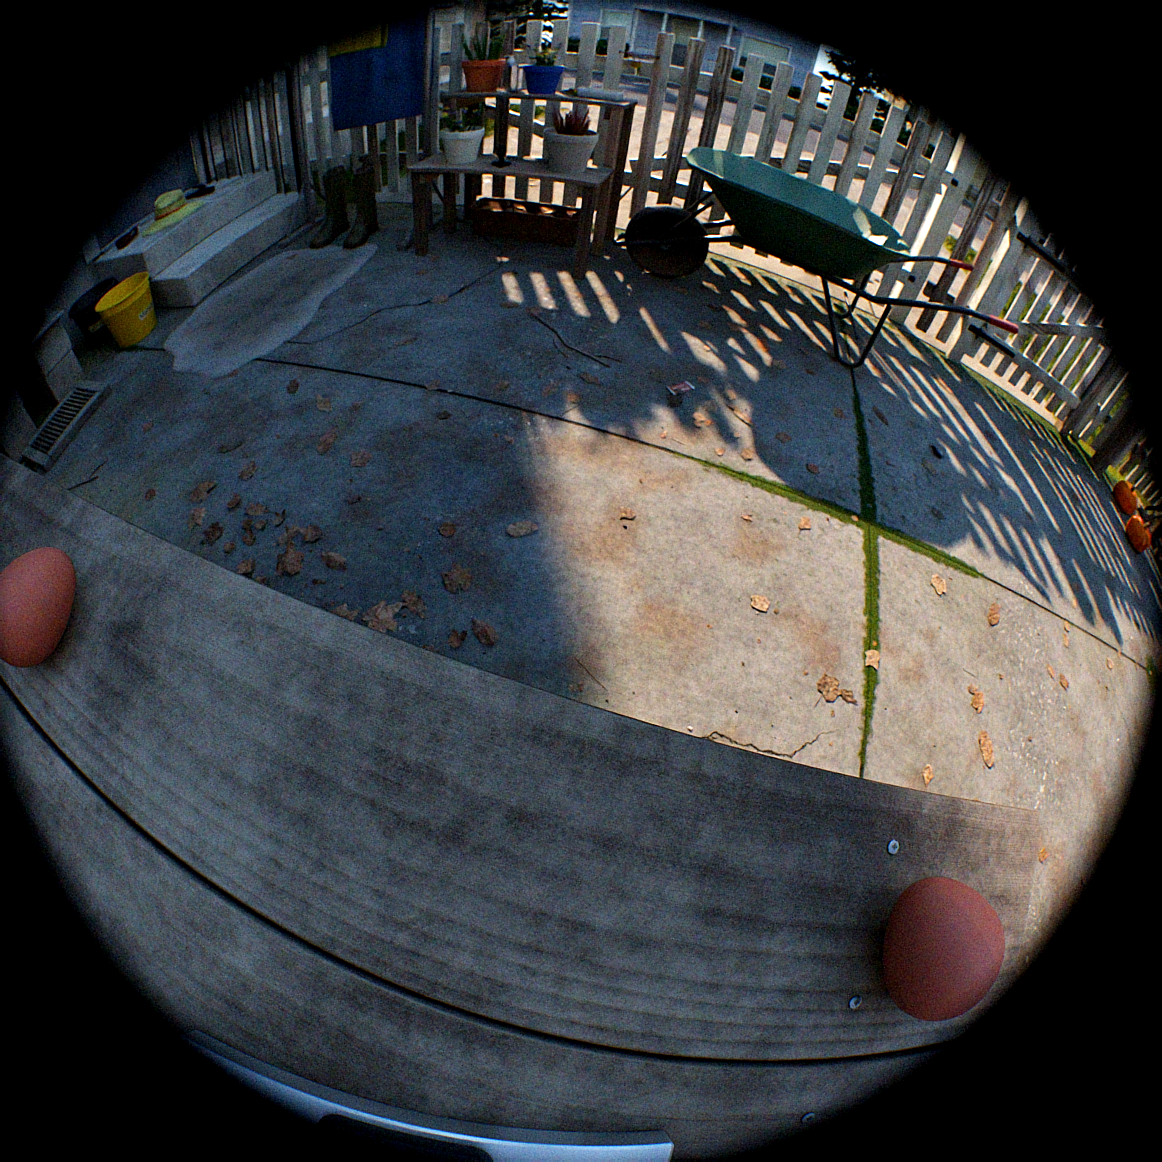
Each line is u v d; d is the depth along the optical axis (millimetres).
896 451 1556
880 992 161
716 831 203
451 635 1097
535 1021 156
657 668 1102
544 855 193
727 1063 151
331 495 1246
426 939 170
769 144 1564
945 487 1509
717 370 1630
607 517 1281
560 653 1100
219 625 225
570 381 1521
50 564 183
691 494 1343
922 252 1724
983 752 1040
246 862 173
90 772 174
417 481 1287
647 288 1872
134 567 234
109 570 231
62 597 190
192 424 1348
